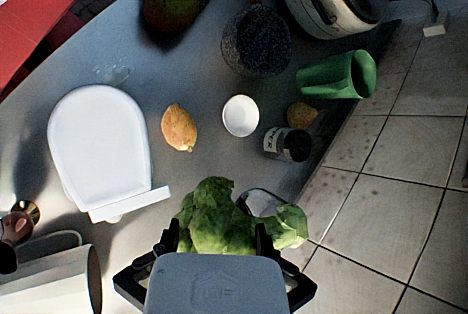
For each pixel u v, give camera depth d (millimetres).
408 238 410
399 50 814
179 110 494
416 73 682
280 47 583
